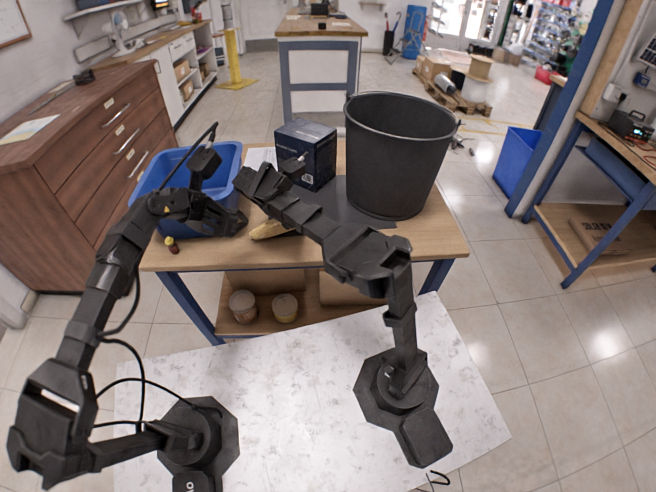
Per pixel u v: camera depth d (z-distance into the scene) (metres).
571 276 1.371
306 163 0.797
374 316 0.783
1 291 1.022
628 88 0.978
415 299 0.821
